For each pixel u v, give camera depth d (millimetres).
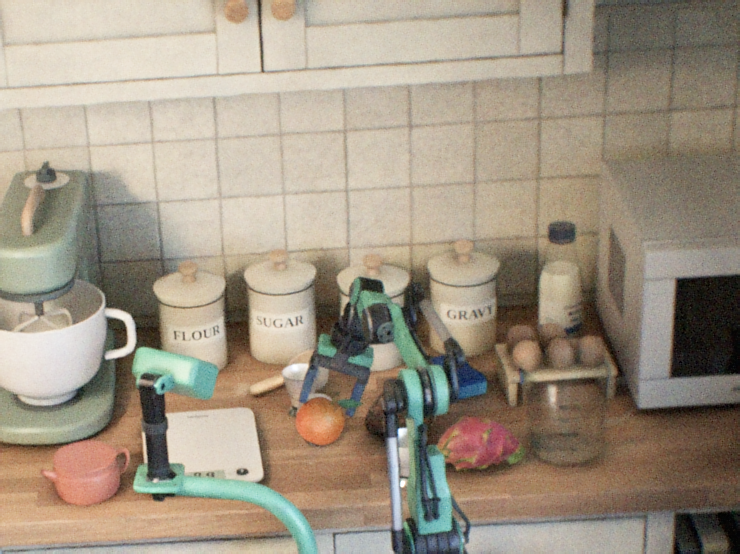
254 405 3010
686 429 2858
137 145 3123
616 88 3075
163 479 2439
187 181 3153
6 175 3149
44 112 3096
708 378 2867
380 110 3094
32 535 2761
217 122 3104
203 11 2696
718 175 2994
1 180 3153
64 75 2733
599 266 3138
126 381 3108
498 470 2791
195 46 2712
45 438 2920
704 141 3118
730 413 2891
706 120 3100
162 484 2431
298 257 3218
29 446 2943
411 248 3210
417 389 2366
